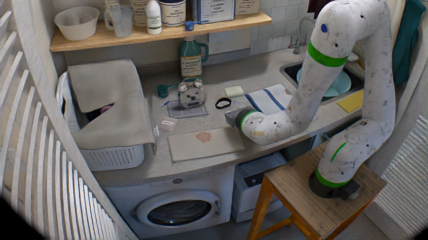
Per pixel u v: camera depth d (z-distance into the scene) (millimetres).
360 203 644
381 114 728
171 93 1313
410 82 1123
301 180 787
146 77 1422
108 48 1328
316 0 1255
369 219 1193
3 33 258
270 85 1407
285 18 1692
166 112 1177
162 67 1468
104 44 1060
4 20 243
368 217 1213
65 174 315
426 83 991
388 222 1028
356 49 1715
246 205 1222
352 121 1273
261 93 1322
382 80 740
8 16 256
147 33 1160
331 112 1186
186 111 1192
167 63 1471
